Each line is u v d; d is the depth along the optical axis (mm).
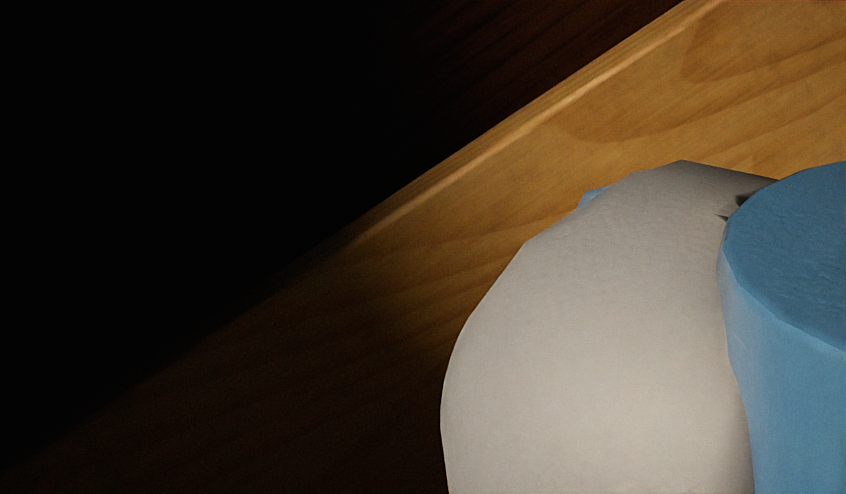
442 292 828
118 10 991
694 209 85
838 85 815
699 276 82
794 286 78
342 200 1047
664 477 80
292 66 1015
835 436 75
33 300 1046
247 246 1050
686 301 81
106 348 1062
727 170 92
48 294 1045
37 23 988
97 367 1065
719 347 80
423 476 861
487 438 85
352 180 1043
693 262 82
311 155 1035
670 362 80
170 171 1028
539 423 83
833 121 821
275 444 846
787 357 76
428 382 844
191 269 1050
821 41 807
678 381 80
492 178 811
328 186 1042
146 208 1034
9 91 1000
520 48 1027
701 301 81
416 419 850
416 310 830
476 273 827
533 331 84
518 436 83
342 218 1050
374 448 853
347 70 1019
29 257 1036
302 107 1024
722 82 808
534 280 86
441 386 845
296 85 1019
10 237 1030
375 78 1023
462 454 86
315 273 818
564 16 1023
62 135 1013
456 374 88
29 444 842
